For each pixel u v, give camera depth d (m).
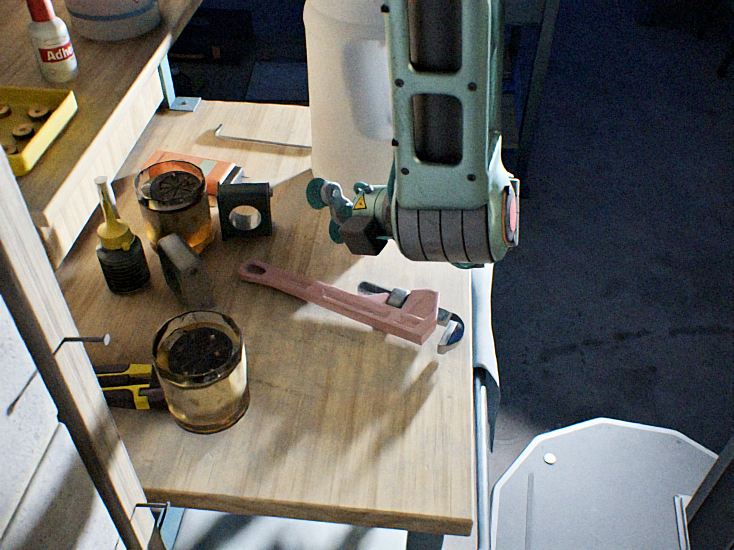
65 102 0.478
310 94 0.866
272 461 0.645
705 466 1.326
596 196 2.369
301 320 0.774
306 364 0.729
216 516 1.186
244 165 0.992
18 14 0.619
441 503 0.615
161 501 0.636
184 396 0.621
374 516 0.614
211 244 0.867
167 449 0.653
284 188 0.953
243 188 0.832
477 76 0.416
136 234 0.880
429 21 0.412
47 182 0.437
